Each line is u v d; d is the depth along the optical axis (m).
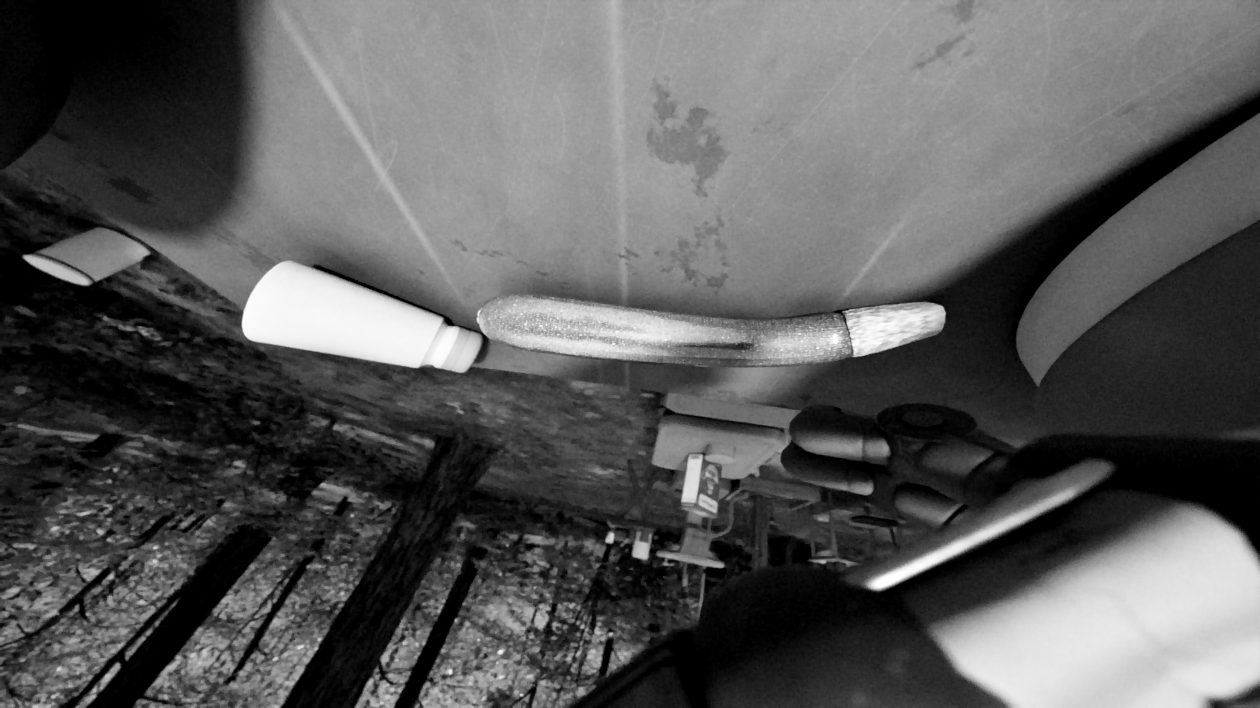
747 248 0.152
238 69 0.126
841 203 0.128
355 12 0.105
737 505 3.957
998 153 0.107
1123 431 0.099
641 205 0.144
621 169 0.132
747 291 0.174
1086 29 0.083
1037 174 0.110
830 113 0.106
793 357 0.169
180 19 0.116
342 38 0.112
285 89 0.129
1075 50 0.086
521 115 0.122
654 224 0.150
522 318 0.178
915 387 0.217
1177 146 0.098
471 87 0.117
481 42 0.106
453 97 0.121
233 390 3.433
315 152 0.150
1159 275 0.097
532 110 0.120
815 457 0.087
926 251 0.139
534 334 0.181
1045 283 0.134
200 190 0.182
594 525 8.635
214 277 0.256
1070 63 0.088
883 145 0.111
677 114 0.113
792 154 0.117
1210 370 0.080
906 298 0.160
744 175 0.126
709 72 0.103
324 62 0.119
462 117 0.126
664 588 7.137
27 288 1.764
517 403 2.419
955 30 0.087
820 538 4.813
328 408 3.492
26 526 7.419
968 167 0.112
